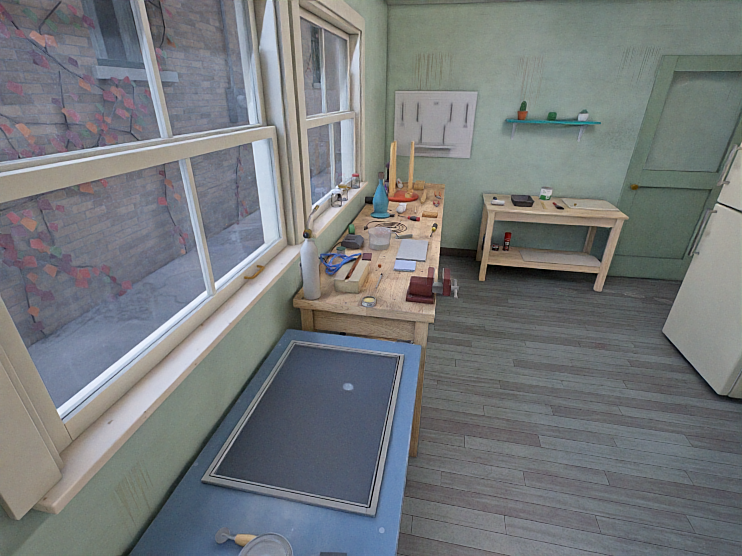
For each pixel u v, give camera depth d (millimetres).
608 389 2405
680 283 3773
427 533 1609
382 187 2637
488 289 3623
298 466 1004
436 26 3431
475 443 2025
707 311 2464
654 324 3093
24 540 645
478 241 4166
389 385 1294
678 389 2411
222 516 890
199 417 1119
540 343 2844
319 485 963
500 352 2740
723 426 2143
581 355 2717
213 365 1167
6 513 612
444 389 2393
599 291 3600
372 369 1355
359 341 1522
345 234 2379
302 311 1677
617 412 2231
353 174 2741
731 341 2246
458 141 3796
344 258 1979
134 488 886
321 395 1240
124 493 857
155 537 847
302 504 918
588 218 3350
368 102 3004
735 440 2057
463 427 2121
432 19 3414
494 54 3438
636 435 2082
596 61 3315
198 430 1120
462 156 3851
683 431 2109
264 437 1084
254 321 1410
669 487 1807
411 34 3496
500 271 3993
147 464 921
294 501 924
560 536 1602
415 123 3801
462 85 3595
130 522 883
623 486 1809
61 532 712
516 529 1626
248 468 994
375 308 1570
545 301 3422
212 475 974
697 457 1958
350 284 1664
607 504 1729
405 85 3690
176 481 1039
